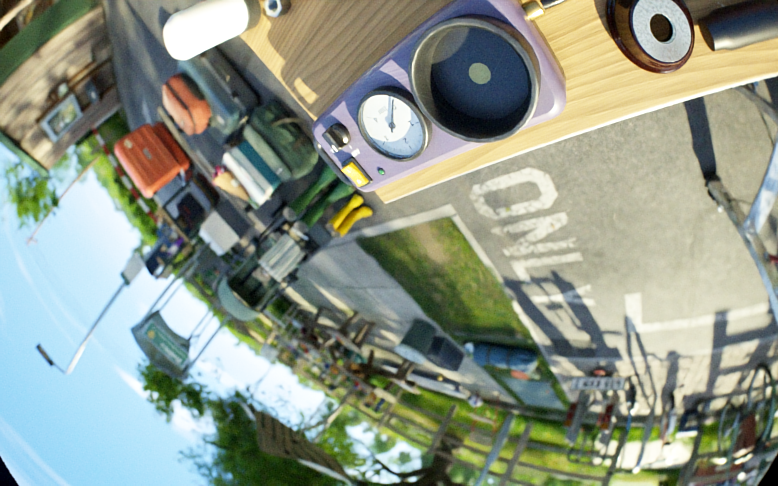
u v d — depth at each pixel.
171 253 2.651
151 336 2.313
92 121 3.387
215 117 1.531
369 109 0.235
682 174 0.632
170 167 1.584
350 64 0.290
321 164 1.787
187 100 1.339
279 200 2.518
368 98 0.217
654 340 1.204
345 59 0.287
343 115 0.259
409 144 0.241
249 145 1.701
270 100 1.576
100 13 1.657
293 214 1.753
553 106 0.155
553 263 1.334
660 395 1.514
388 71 0.201
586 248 1.147
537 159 1.012
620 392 1.853
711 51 0.076
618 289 1.171
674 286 0.911
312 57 0.305
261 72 1.428
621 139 0.739
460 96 0.187
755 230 0.304
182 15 0.196
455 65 0.171
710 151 0.493
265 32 0.303
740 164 0.400
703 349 0.930
